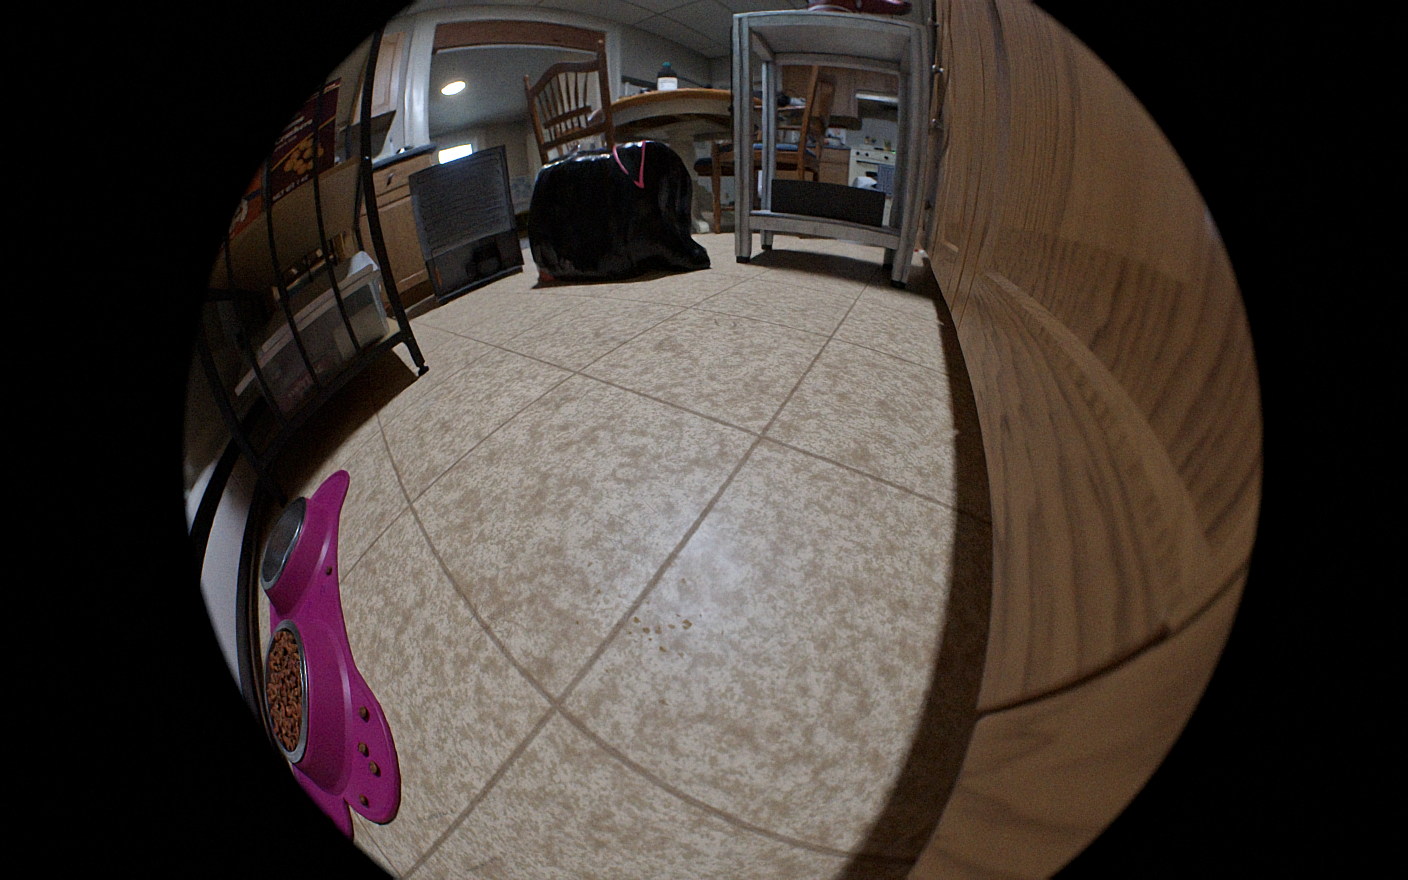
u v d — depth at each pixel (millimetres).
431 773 64
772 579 184
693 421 295
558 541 201
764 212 726
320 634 82
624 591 177
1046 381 66
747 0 885
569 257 685
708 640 157
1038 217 67
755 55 2030
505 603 163
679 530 210
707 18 1220
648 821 80
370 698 78
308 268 257
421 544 185
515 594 169
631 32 1290
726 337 430
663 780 99
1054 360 62
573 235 647
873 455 260
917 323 513
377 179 537
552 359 403
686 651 152
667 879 52
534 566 185
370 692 82
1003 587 61
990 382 118
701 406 311
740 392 329
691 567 191
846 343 423
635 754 108
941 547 191
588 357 399
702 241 1204
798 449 266
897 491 230
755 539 205
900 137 578
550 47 960
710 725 122
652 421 296
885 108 1942
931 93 594
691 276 704
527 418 305
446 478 240
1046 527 52
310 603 102
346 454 265
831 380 348
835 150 2309
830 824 75
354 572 149
